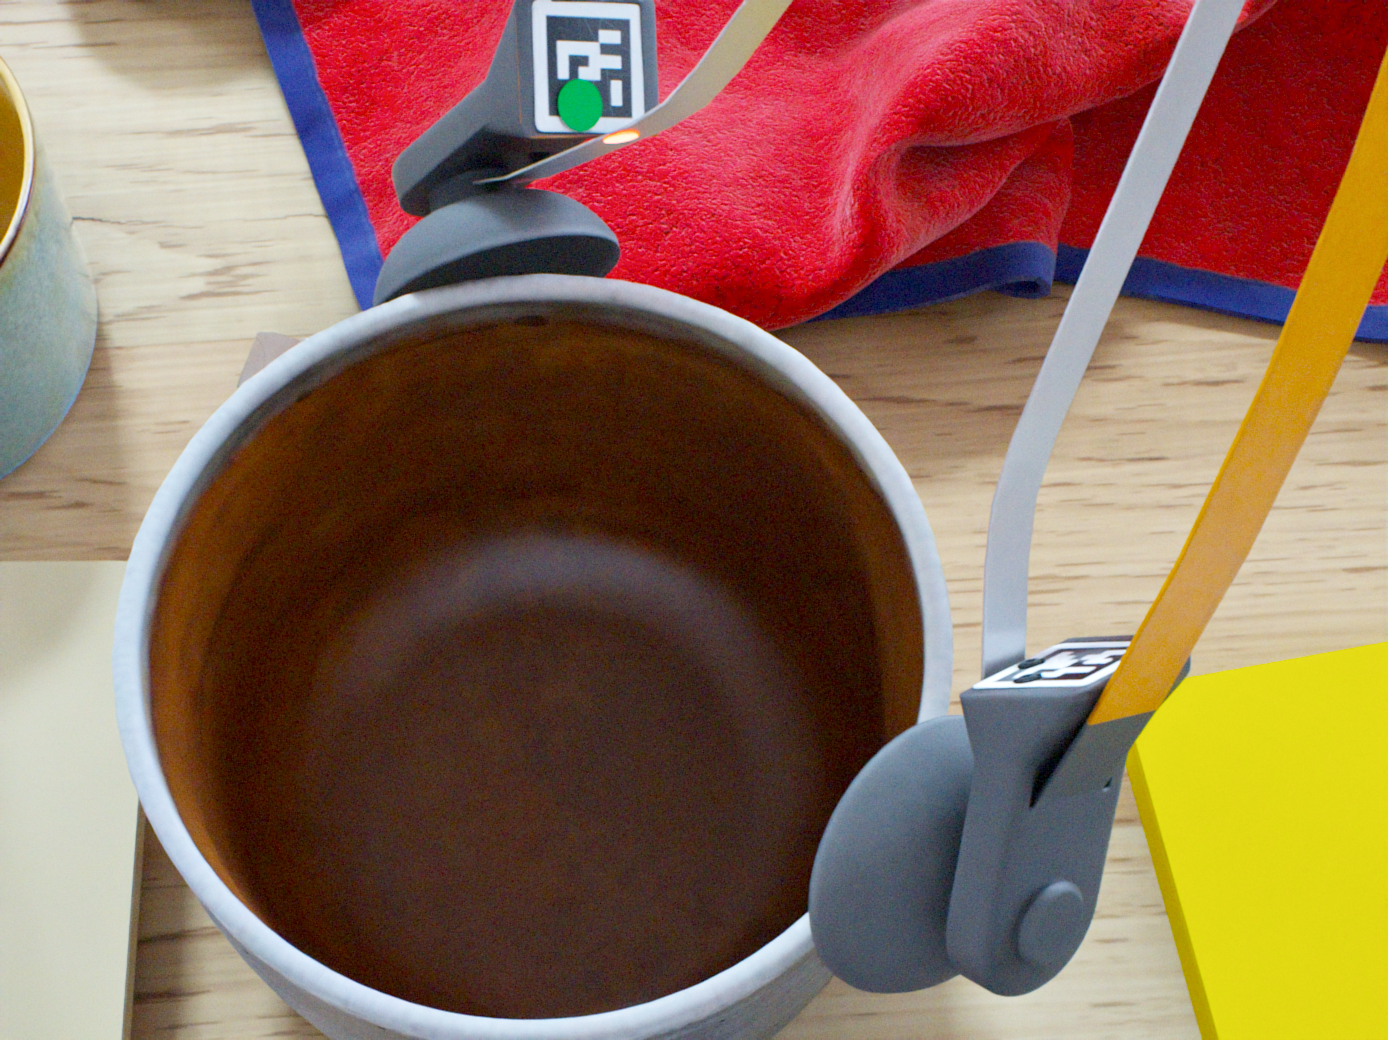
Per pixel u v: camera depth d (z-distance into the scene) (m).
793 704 0.404
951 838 0.308
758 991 0.329
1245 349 0.444
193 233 0.460
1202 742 0.409
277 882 0.390
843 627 0.386
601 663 0.412
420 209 0.378
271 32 0.468
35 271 0.410
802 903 0.390
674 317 0.357
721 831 0.401
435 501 0.403
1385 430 0.437
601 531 0.412
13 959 0.393
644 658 0.411
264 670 0.396
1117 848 0.414
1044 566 0.431
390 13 0.469
